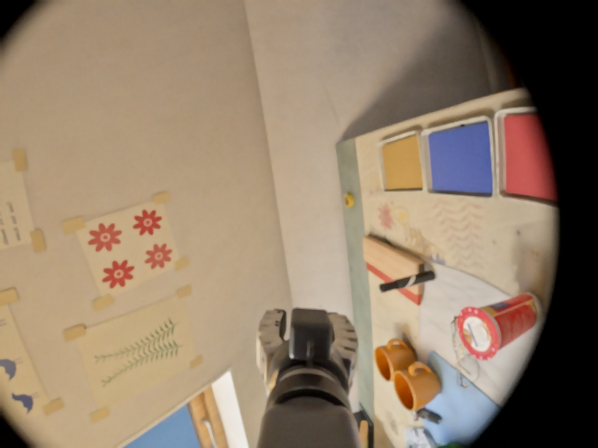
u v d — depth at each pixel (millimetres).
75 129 505
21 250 444
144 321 608
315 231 970
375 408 905
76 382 502
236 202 808
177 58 662
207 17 723
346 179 869
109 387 547
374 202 716
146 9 596
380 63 894
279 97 886
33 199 458
